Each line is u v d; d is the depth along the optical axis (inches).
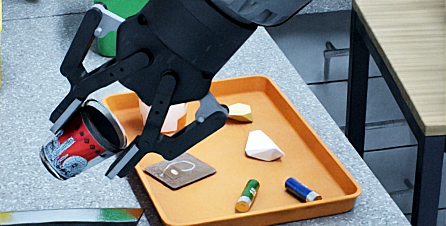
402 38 62.96
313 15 75.99
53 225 48.75
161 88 35.29
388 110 80.73
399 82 58.63
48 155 37.17
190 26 33.80
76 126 36.61
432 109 55.53
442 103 56.09
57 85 61.33
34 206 50.71
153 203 49.24
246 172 53.15
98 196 51.46
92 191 51.84
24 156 54.62
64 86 61.22
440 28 64.20
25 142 55.83
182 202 50.86
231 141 55.74
